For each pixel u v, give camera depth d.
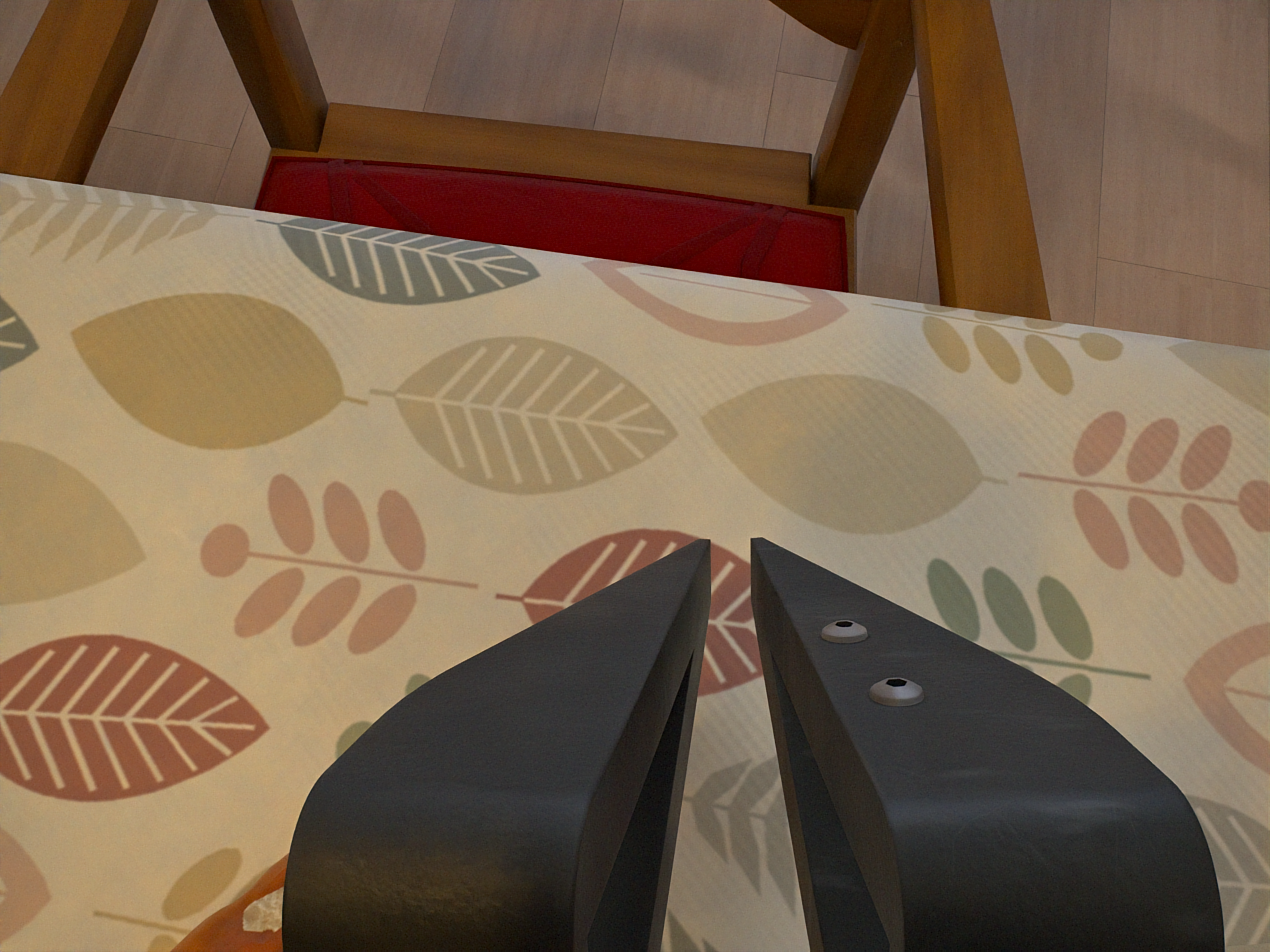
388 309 0.297
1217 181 1.245
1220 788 0.265
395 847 0.071
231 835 0.254
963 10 0.494
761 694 0.268
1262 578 0.282
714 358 0.295
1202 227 1.224
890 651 0.098
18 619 0.268
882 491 0.285
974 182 0.474
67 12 0.484
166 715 0.262
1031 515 0.285
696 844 0.257
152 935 0.246
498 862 0.070
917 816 0.070
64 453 0.281
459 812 0.072
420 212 0.650
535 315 0.298
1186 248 1.215
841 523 0.282
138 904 0.248
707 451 0.287
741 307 0.302
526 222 0.651
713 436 0.288
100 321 0.292
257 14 0.604
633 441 0.287
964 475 0.287
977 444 0.290
